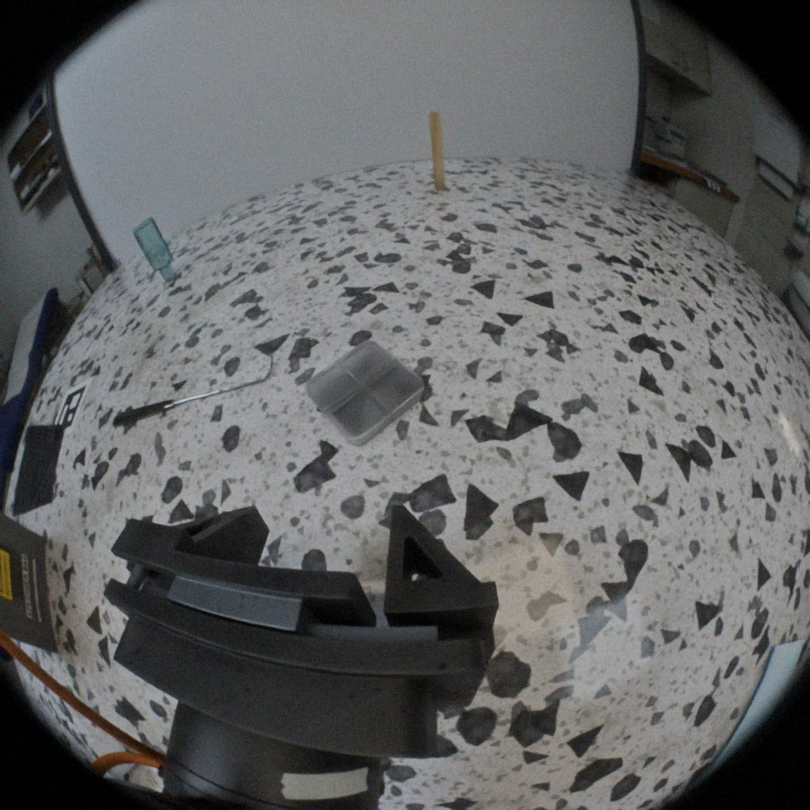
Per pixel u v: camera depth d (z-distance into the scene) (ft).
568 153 1.966
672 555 0.461
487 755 0.297
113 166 1.230
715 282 0.982
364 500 0.634
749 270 1.097
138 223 1.777
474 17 0.922
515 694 0.376
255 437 0.745
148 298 1.323
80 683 0.251
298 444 0.723
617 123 1.606
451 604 0.252
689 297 0.912
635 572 0.466
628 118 1.525
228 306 1.095
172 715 0.314
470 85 1.487
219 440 0.750
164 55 0.629
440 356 0.828
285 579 0.206
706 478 0.533
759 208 1.674
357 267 1.116
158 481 0.693
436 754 0.313
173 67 0.783
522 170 1.791
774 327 0.789
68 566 0.516
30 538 0.466
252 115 1.436
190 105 1.159
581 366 0.766
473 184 1.589
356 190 1.677
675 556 0.457
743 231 2.282
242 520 0.360
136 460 0.738
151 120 1.095
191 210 1.905
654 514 0.524
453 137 1.876
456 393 0.758
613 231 1.214
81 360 1.149
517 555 0.537
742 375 0.674
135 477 0.704
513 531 0.565
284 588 0.198
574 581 0.487
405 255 1.132
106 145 1.027
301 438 0.731
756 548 0.374
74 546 0.562
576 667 0.383
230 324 1.024
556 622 0.448
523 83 1.436
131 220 1.720
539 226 1.225
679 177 2.198
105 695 0.271
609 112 1.526
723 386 0.666
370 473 0.667
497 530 0.570
